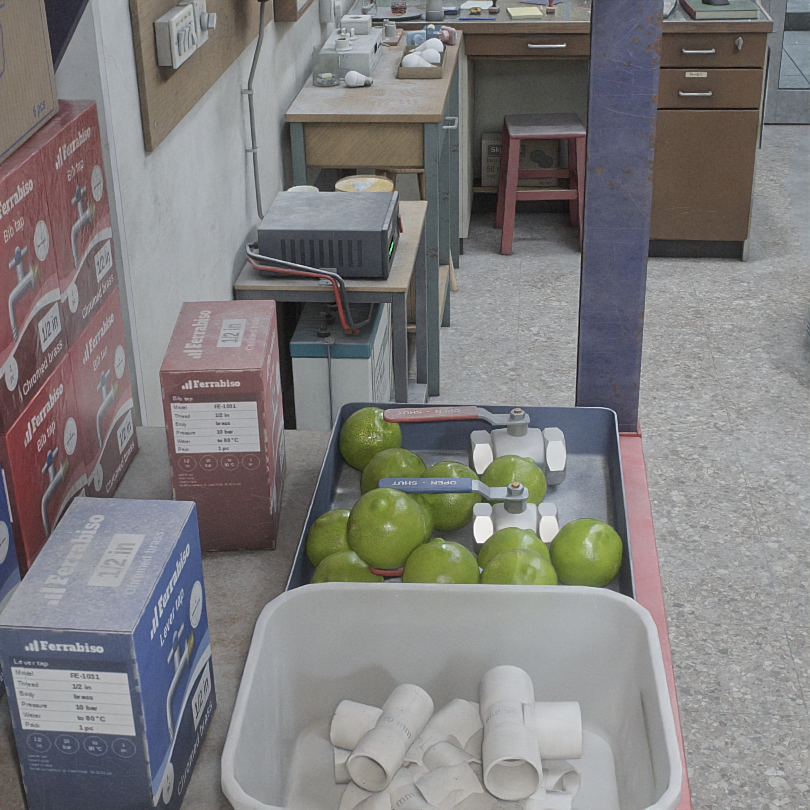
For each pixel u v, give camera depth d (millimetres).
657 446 3689
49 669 669
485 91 5287
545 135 4864
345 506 1033
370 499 837
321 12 4317
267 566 965
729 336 4332
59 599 679
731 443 3695
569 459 1090
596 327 1090
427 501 955
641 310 1080
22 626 660
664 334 4358
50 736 689
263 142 3472
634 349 1096
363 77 3885
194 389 925
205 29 2593
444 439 1101
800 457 3617
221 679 852
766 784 2514
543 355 4235
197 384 923
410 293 3899
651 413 3865
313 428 3360
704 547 3235
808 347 4243
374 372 3360
